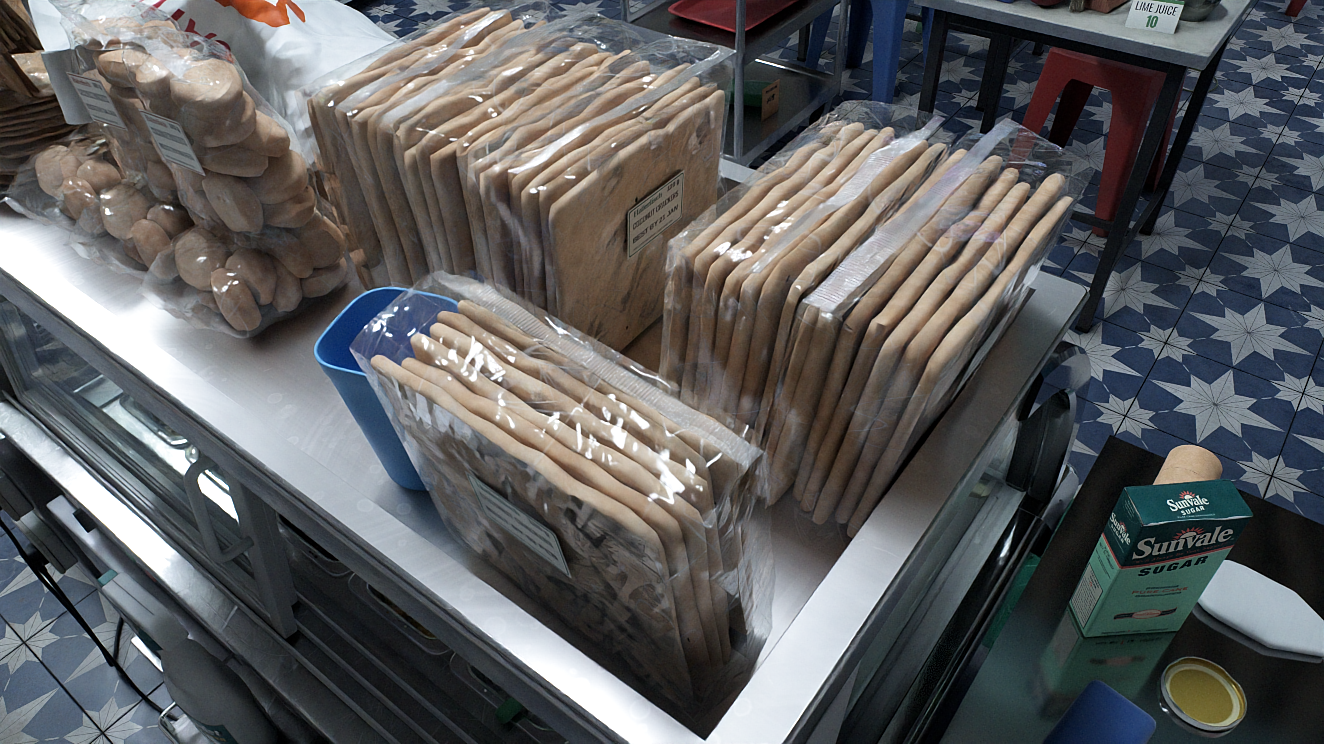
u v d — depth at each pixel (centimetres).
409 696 89.3
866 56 341.9
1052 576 90.1
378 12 392.4
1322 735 77.7
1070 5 188.9
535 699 43.4
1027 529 100.1
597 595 37.1
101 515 107.1
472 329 38.6
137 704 166.9
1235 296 234.7
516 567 43.2
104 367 62.7
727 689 40.8
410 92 54.3
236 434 45.6
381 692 89.7
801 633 36.4
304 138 63.2
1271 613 84.8
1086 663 83.4
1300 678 81.4
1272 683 81.2
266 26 63.9
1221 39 177.5
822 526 45.5
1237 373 214.9
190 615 117.5
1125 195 200.9
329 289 63.2
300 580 102.2
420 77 55.1
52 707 167.1
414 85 54.5
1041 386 56.5
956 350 36.3
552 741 89.6
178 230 62.4
